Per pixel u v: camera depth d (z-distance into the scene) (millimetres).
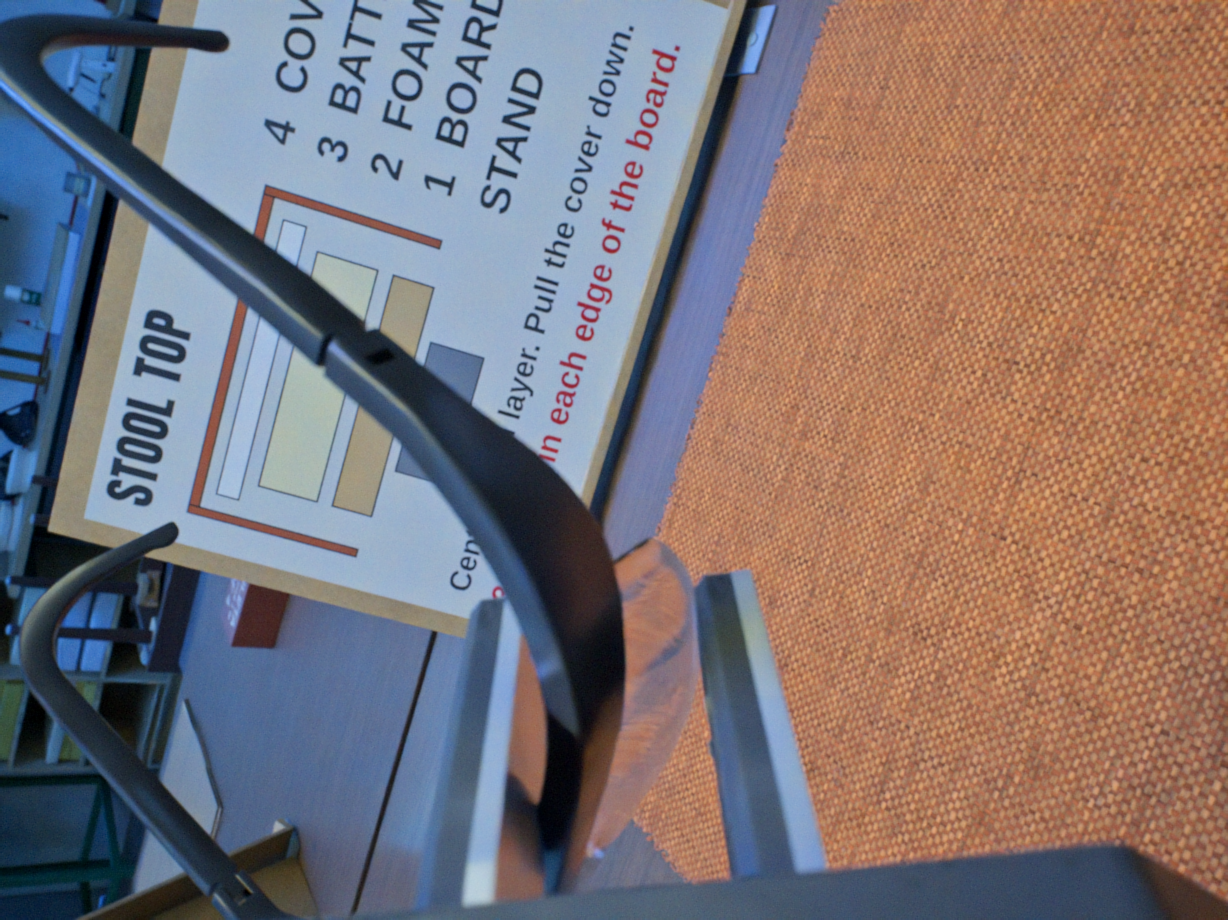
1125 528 351
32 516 2478
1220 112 347
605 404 617
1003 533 390
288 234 580
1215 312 337
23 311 4442
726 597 138
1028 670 372
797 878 84
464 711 123
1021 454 389
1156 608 338
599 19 572
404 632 844
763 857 98
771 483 502
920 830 399
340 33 562
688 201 603
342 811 892
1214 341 336
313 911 897
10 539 4133
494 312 600
